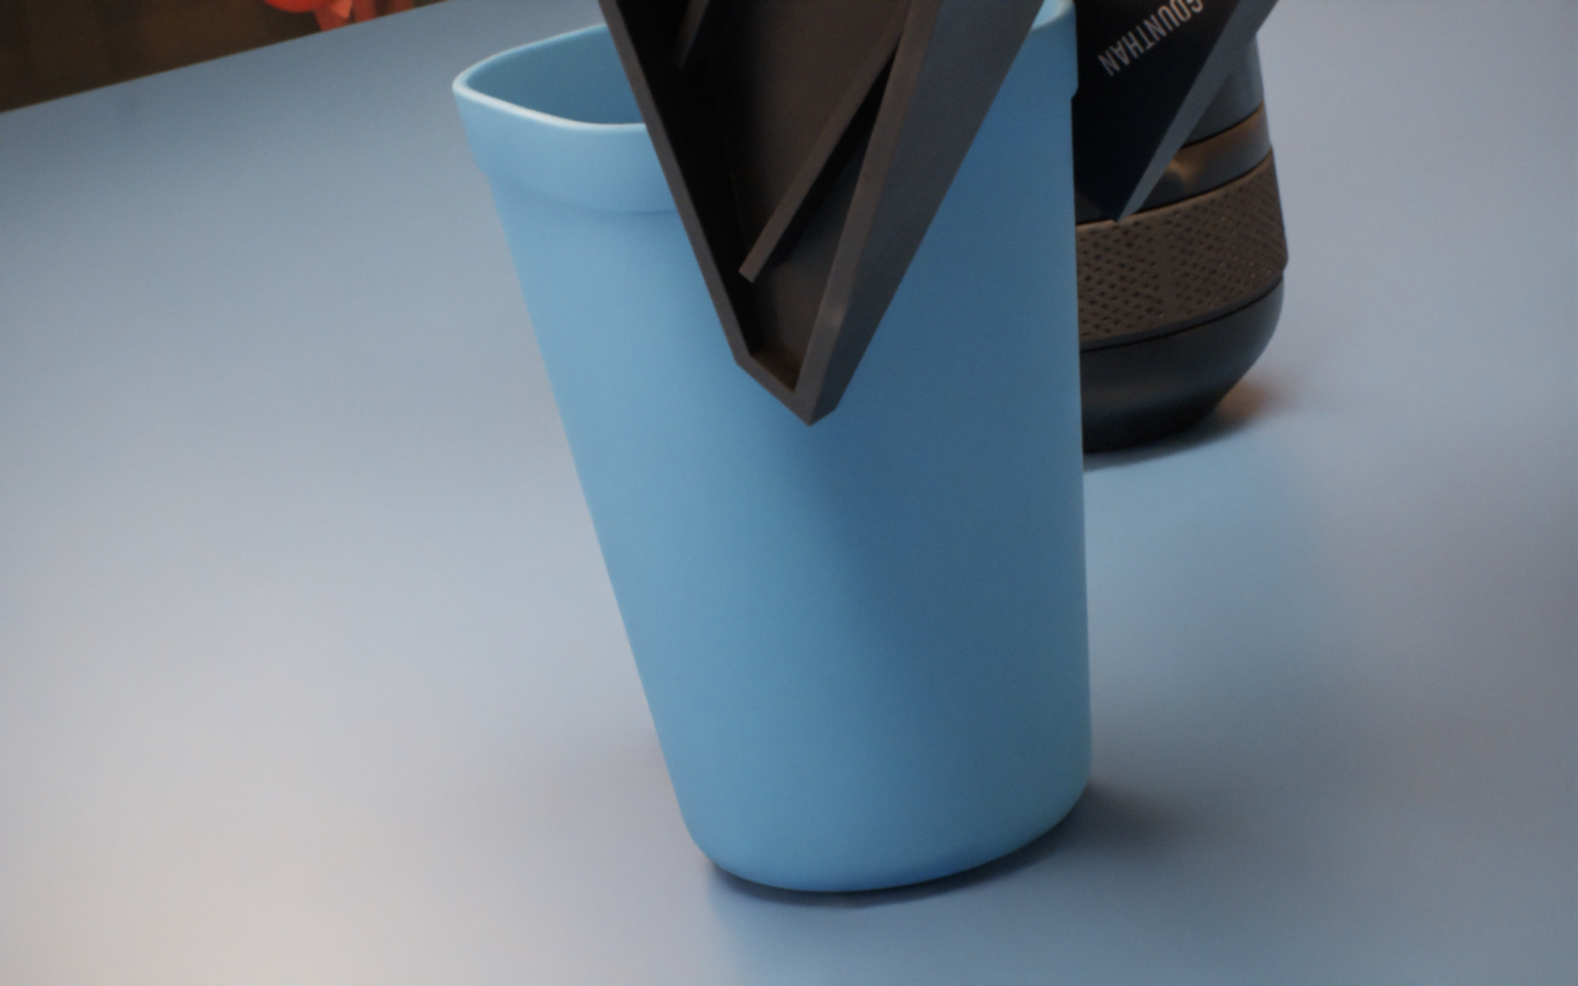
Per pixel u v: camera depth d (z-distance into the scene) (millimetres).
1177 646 567
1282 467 631
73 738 606
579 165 468
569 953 504
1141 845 506
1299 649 559
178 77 1064
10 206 952
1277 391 666
